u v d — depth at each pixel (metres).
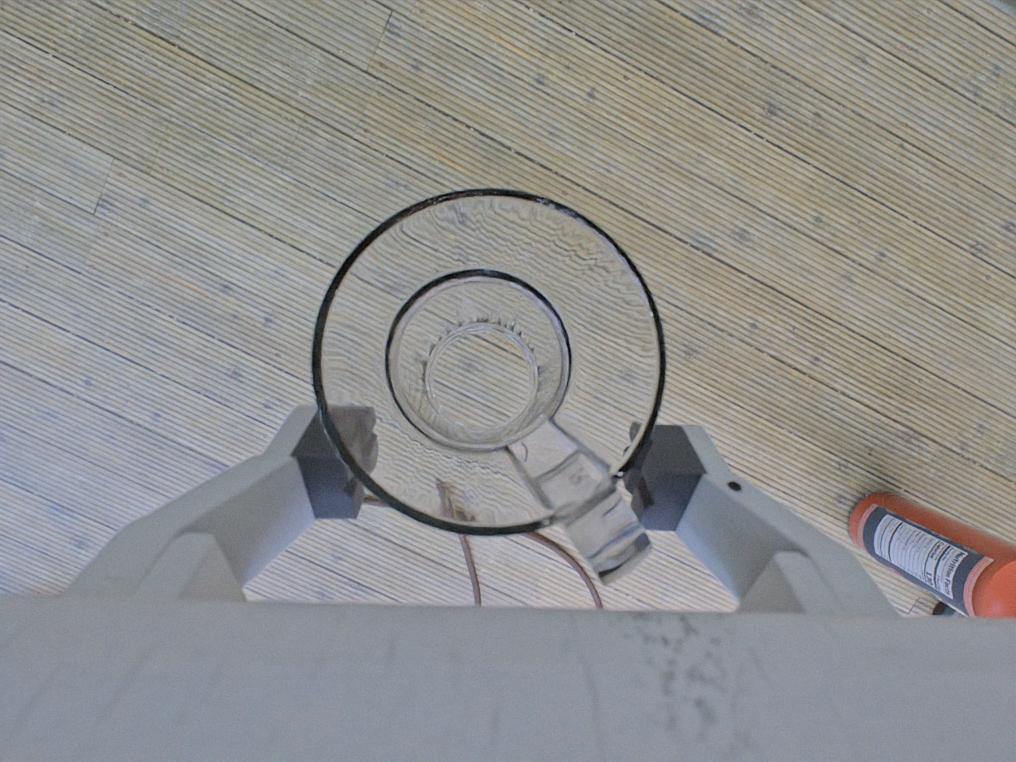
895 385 0.315
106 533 0.326
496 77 0.288
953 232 0.302
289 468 0.074
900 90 0.290
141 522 0.060
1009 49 0.288
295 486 0.076
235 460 0.320
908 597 0.336
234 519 0.067
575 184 0.297
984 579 0.234
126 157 0.293
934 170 0.297
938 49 0.287
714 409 0.317
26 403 0.313
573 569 0.332
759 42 0.286
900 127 0.293
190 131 0.291
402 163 0.294
